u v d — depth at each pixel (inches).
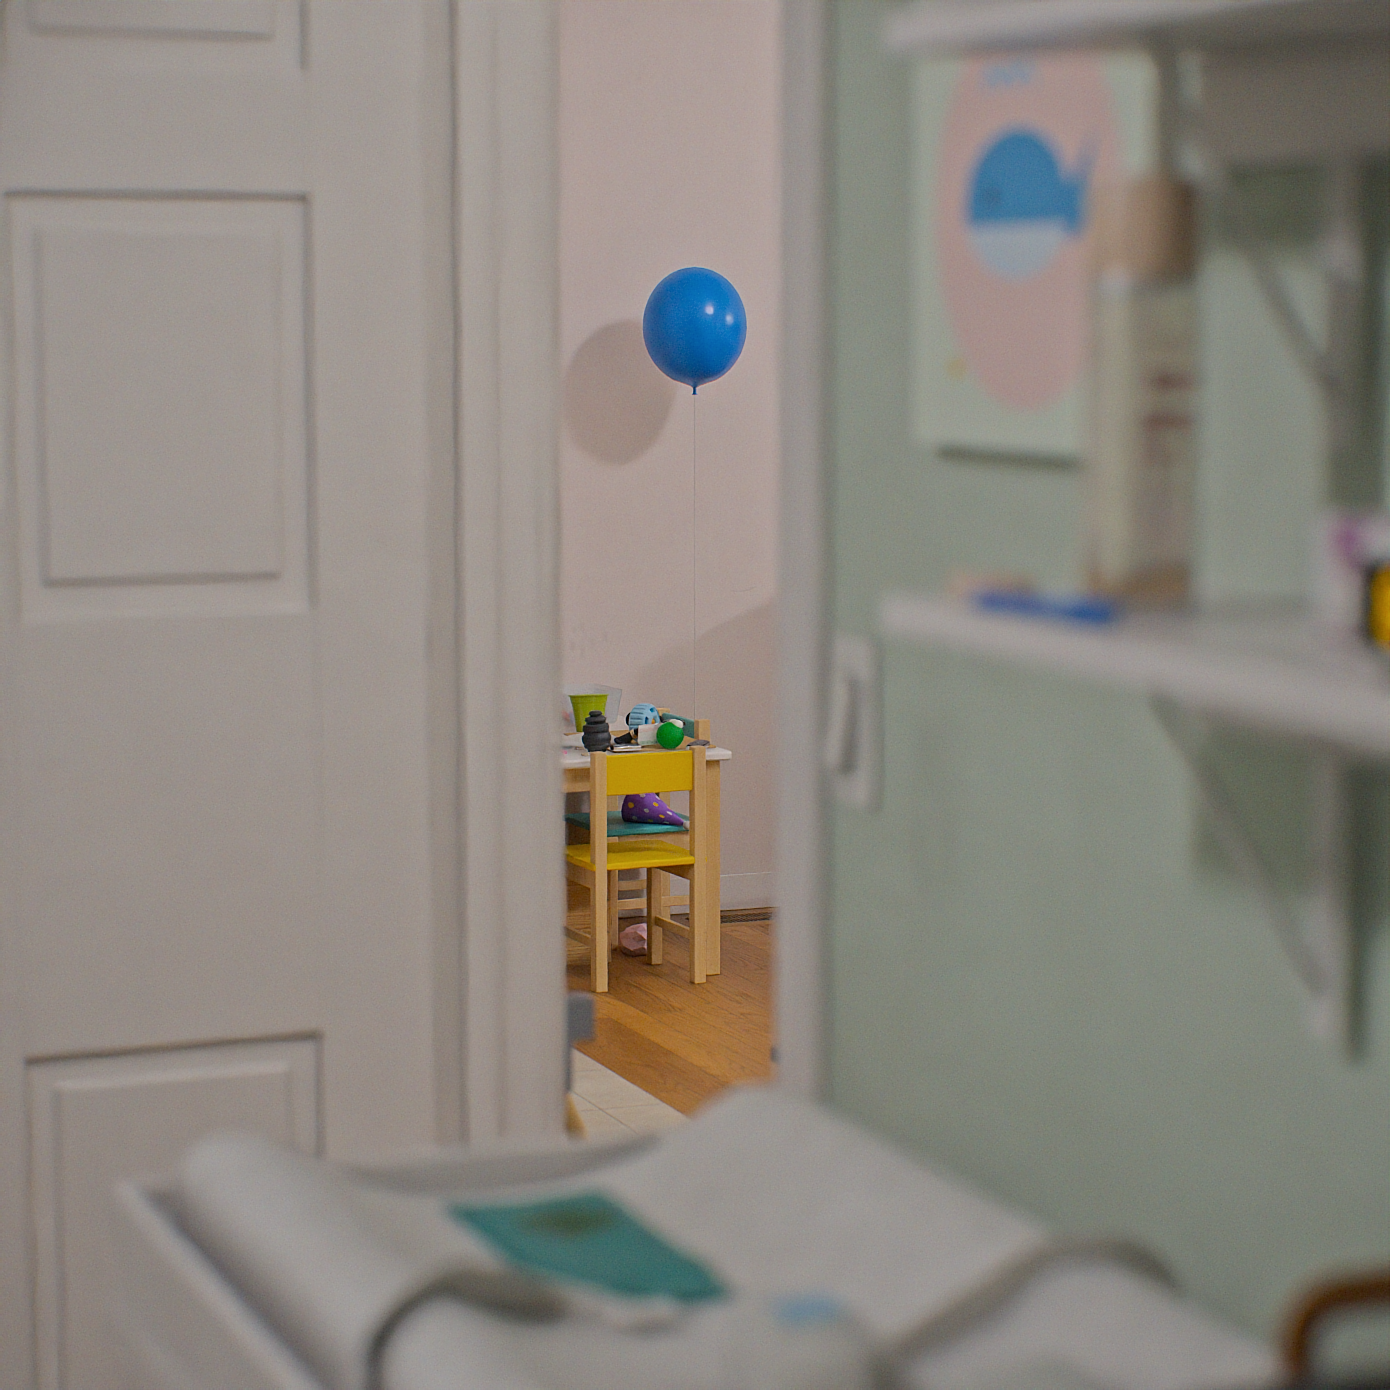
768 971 296.06
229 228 121.27
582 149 312.01
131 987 122.55
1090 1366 65.24
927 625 68.33
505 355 127.32
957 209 82.01
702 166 316.57
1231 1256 73.73
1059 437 77.72
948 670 85.48
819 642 91.99
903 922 88.64
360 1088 126.53
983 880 84.17
